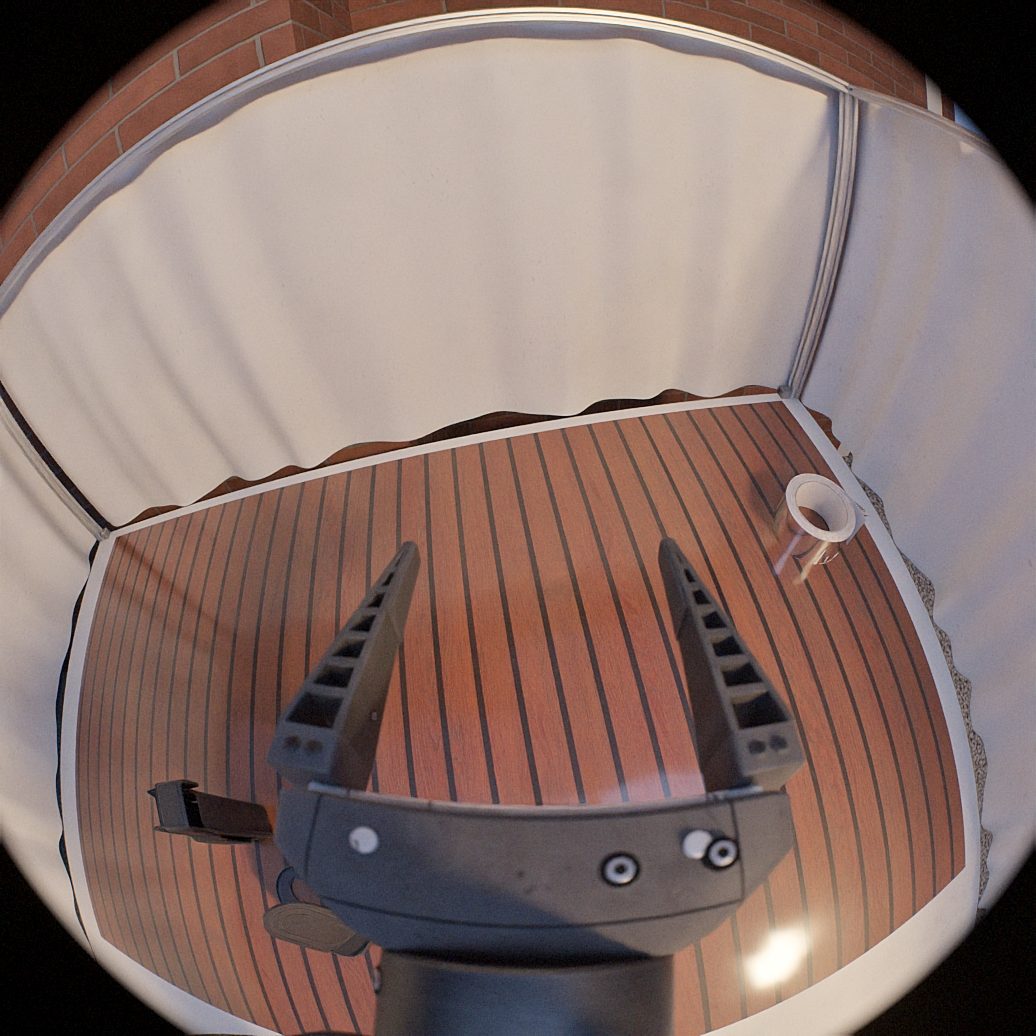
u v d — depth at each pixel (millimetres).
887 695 360
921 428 401
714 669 106
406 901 58
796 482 487
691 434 615
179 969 182
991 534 297
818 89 231
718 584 476
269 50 183
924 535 416
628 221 431
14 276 176
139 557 587
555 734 403
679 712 400
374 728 116
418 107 294
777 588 463
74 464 503
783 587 463
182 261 349
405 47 224
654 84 279
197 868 300
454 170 368
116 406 453
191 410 533
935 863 205
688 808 71
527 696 428
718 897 54
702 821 68
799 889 260
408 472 621
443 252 453
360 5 299
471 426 1281
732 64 236
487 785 378
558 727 407
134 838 304
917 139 170
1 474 336
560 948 50
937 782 273
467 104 299
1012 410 224
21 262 171
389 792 377
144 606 526
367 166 339
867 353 465
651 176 381
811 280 490
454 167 365
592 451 611
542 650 456
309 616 500
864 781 311
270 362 499
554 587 497
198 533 601
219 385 512
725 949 238
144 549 597
